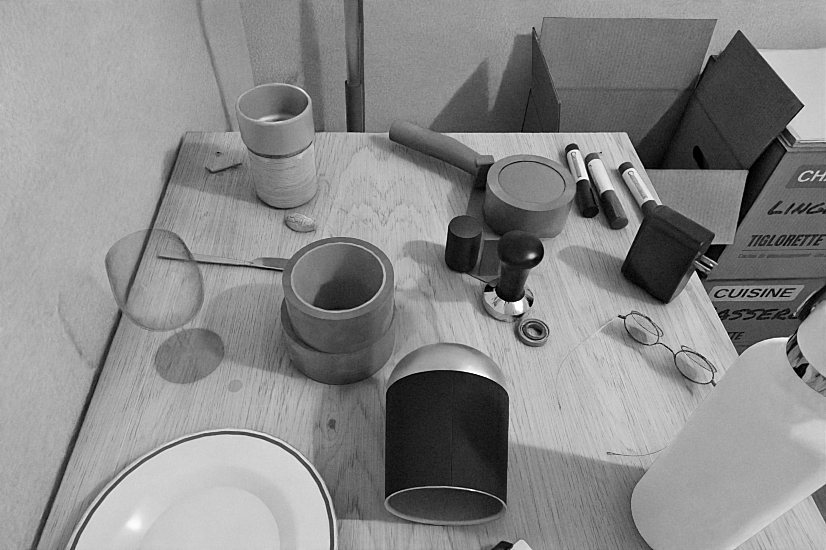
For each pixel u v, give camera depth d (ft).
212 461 1.526
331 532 1.412
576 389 1.769
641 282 2.015
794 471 1.038
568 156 2.487
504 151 2.555
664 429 1.693
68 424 1.635
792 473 1.044
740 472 1.114
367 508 1.511
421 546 1.455
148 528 1.446
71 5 1.691
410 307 1.956
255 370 1.772
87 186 1.756
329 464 1.585
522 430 1.673
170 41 2.490
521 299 1.912
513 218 2.101
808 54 3.936
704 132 3.961
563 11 3.915
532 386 1.770
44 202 1.531
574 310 1.974
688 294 2.040
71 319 1.654
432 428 1.337
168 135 2.441
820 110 3.485
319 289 1.838
